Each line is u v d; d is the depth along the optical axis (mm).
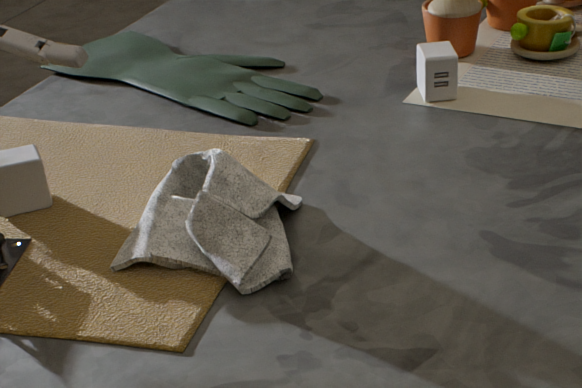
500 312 636
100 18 3745
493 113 870
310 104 901
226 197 684
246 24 1073
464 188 766
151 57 988
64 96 937
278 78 952
